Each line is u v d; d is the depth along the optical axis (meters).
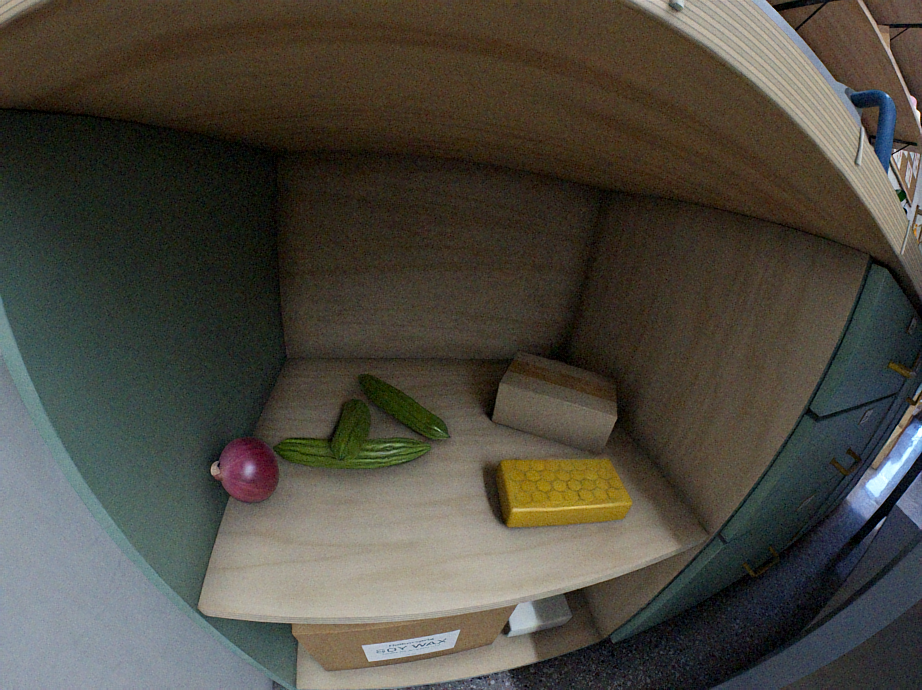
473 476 0.403
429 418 0.443
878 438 0.525
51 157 0.068
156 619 0.203
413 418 0.445
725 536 0.323
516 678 0.515
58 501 0.127
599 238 0.577
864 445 0.444
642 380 0.484
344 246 0.515
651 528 0.348
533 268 0.607
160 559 0.168
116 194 0.125
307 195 0.459
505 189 0.523
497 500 0.373
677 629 0.594
